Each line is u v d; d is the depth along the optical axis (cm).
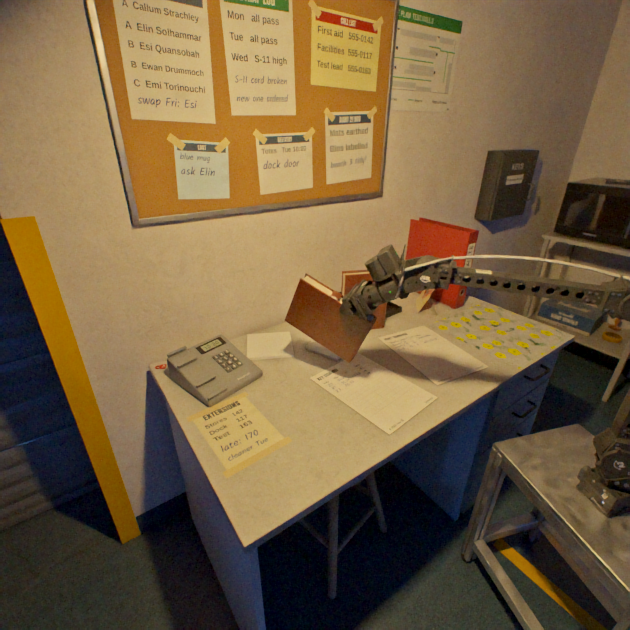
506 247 221.6
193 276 114.1
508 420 131.0
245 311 130.0
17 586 123.6
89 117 85.2
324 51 110.2
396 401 99.2
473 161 172.8
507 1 147.6
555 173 222.6
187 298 115.6
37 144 81.8
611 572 77.6
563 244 247.3
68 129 83.9
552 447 107.8
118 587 123.6
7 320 119.5
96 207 92.6
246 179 110.9
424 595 122.4
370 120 128.9
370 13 114.2
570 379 229.5
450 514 147.1
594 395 215.8
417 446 153.0
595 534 84.6
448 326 137.5
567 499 92.6
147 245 102.9
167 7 84.9
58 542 136.8
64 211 89.1
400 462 165.4
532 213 224.6
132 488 130.2
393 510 149.6
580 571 117.5
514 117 178.5
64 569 128.5
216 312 123.5
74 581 125.1
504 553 134.7
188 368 102.9
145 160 93.8
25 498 143.0
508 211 190.2
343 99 119.8
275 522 68.7
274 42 101.1
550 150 209.3
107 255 98.1
